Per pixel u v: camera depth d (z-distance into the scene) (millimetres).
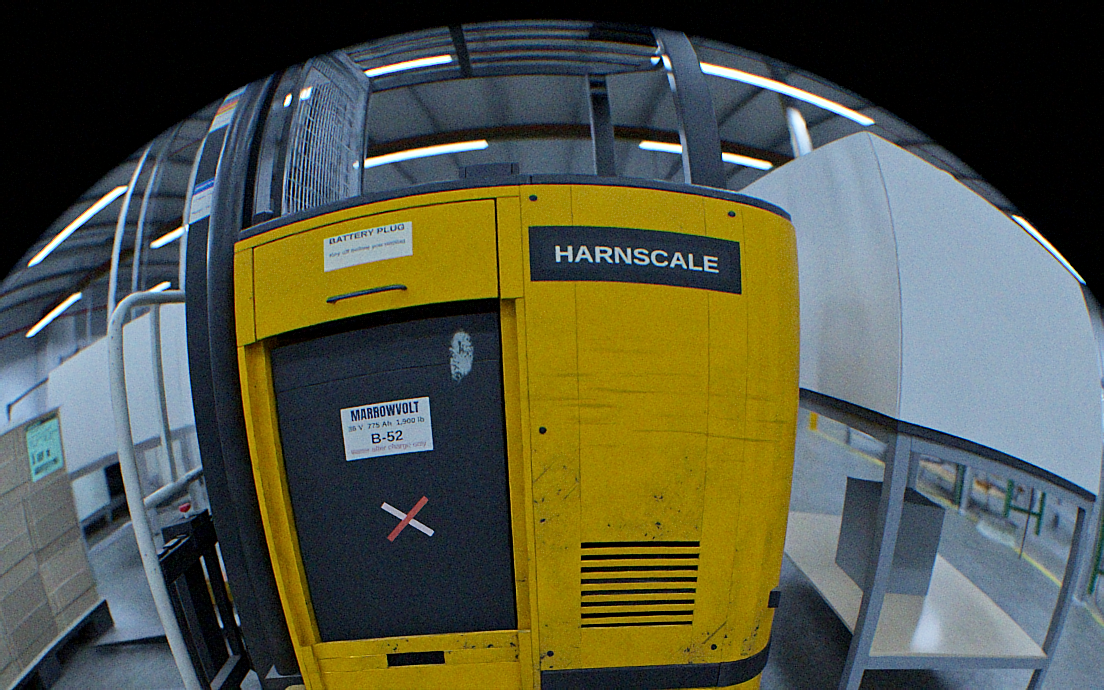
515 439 898
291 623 1051
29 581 1518
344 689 1170
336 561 1034
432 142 6822
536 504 941
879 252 697
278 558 973
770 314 732
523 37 502
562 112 6068
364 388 840
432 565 1052
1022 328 644
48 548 1612
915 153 3226
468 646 1122
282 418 854
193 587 1266
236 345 777
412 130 6437
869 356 915
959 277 626
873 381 932
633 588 1042
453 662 1142
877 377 911
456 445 917
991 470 919
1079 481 848
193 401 874
